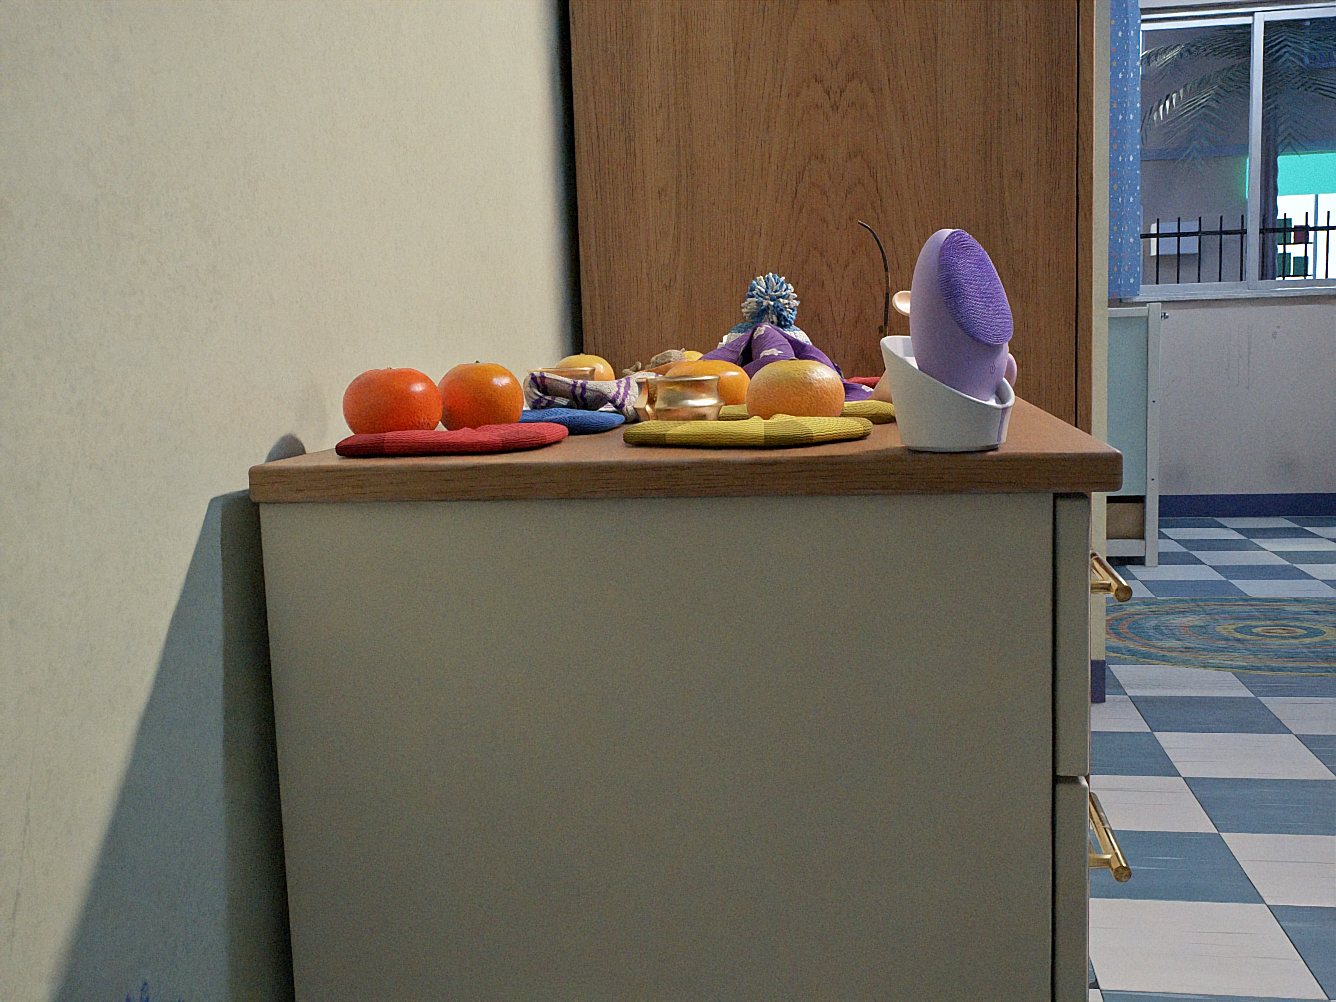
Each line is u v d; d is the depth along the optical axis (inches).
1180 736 114.78
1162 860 88.72
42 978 23.28
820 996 29.53
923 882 28.82
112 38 25.78
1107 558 201.21
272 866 31.99
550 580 29.28
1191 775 104.94
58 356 23.97
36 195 23.40
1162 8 231.38
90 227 24.99
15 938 22.58
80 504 24.56
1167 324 236.44
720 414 36.33
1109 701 125.99
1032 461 26.83
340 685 30.42
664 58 60.58
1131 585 180.29
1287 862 87.71
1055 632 27.87
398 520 29.67
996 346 27.24
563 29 62.53
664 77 60.69
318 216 35.09
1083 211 58.61
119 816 25.67
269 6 32.43
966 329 26.54
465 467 28.78
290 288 33.38
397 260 40.76
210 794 29.12
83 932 24.48
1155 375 189.49
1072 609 27.66
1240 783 102.78
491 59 50.89
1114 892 84.02
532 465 28.54
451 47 46.16
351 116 37.37
